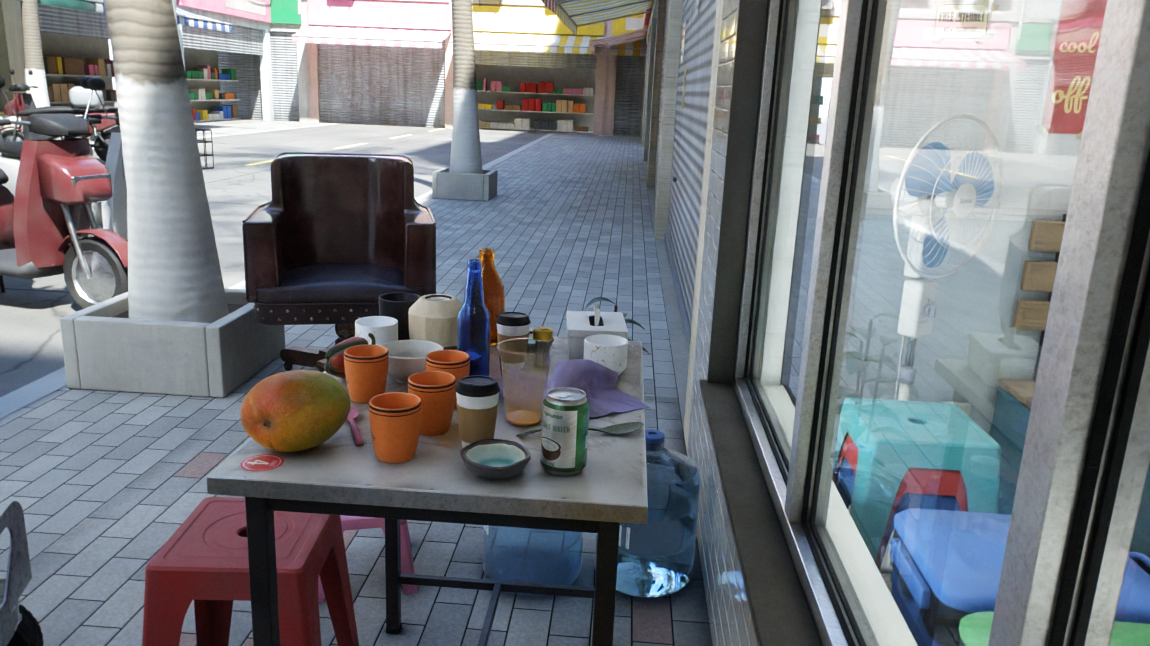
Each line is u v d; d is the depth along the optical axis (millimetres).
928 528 1568
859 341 2757
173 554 1550
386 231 3760
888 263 2690
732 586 1818
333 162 3703
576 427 1214
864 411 2054
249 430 1246
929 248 2329
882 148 2609
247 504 1239
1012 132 2572
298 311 3291
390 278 3504
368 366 1461
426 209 3749
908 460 1892
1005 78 2536
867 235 2673
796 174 2382
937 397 2784
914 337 2424
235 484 1194
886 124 2591
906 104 2573
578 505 1165
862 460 1944
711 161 2806
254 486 1192
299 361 3845
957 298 2701
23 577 1723
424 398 1333
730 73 2400
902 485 1908
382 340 1719
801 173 2381
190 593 1518
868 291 2716
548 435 1223
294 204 3635
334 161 3703
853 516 1954
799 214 2423
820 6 2286
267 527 1251
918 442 1885
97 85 4750
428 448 1315
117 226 5416
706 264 2777
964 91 2553
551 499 1168
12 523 1674
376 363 1466
